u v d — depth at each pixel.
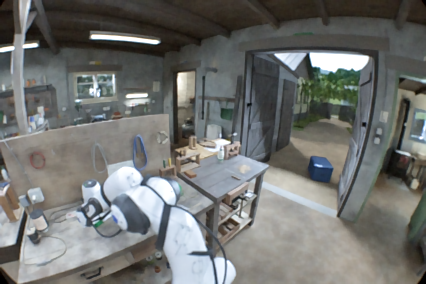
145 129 1.137
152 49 3.929
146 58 4.033
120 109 3.908
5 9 0.599
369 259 1.011
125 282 0.861
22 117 0.828
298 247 1.432
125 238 0.666
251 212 1.767
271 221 1.880
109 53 3.290
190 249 0.327
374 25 1.047
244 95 2.673
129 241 0.653
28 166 0.583
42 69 2.231
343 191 1.909
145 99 4.357
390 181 2.442
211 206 1.011
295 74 4.309
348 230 1.513
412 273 0.553
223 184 1.240
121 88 3.784
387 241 1.123
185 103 5.383
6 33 1.014
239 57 2.579
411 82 1.735
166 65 4.325
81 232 0.624
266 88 3.011
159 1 1.589
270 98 3.177
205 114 3.476
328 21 1.446
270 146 3.642
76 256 0.482
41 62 2.164
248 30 2.325
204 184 1.231
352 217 1.626
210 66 3.107
